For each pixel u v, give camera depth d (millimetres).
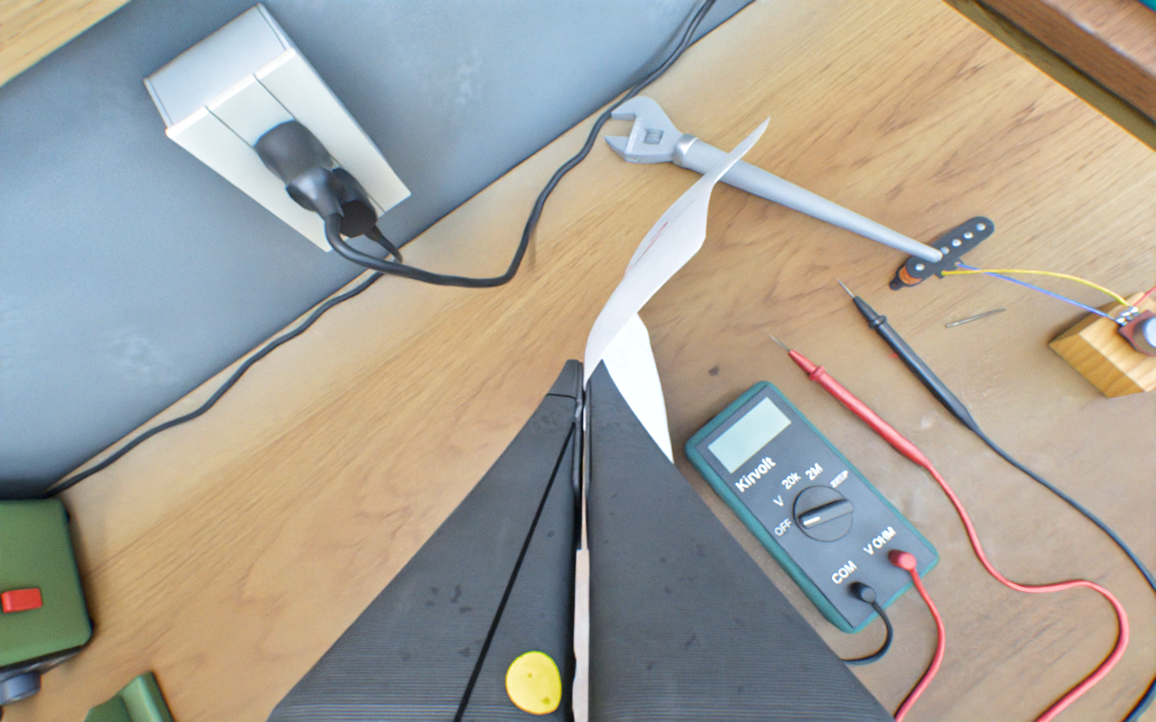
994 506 323
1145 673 291
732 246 395
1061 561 310
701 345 379
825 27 434
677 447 362
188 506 407
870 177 393
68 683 384
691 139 397
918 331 358
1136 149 368
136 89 246
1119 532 310
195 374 425
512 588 73
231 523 398
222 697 364
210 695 366
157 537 404
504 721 57
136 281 326
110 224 289
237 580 385
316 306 439
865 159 397
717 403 366
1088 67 436
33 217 265
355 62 294
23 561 368
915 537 293
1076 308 346
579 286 406
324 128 268
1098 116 378
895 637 313
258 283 385
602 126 442
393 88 321
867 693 59
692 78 441
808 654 62
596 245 413
